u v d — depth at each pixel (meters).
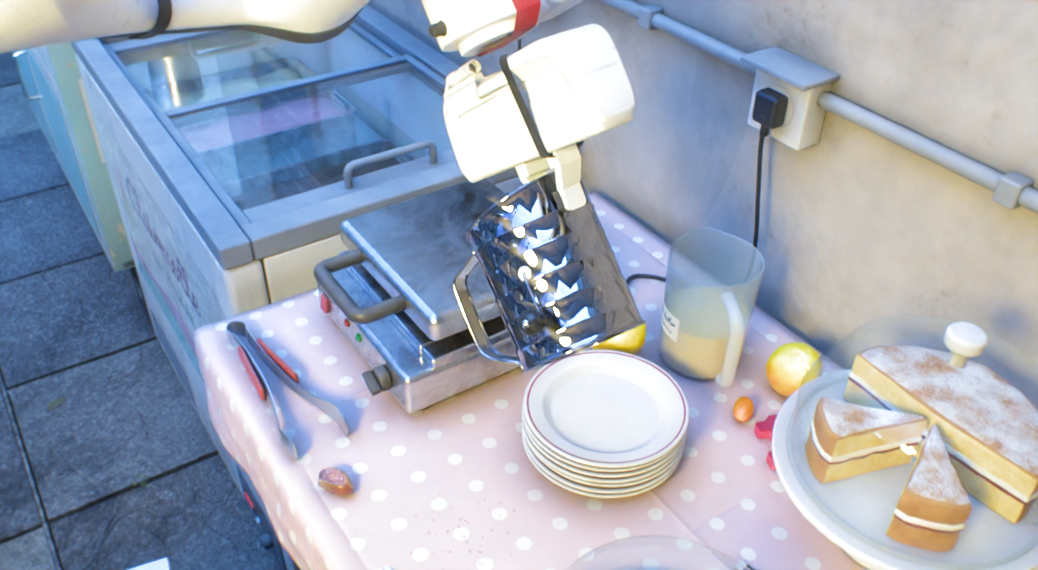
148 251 1.782
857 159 1.039
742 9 1.111
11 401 2.119
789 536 0.913
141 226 1.748
